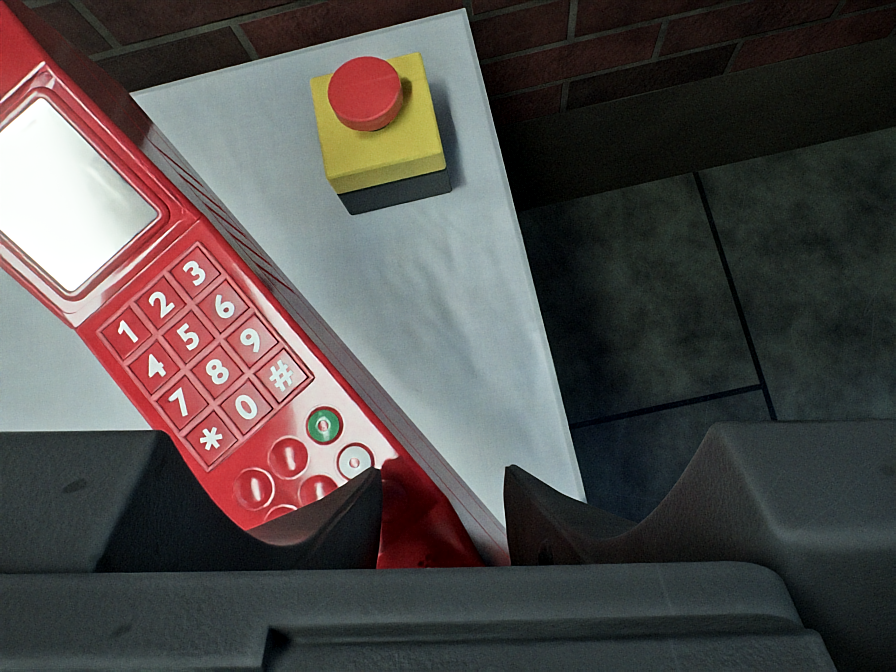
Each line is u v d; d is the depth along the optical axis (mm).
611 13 698
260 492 162
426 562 148
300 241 412
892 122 1114
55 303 169
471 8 650
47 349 413
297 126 431
